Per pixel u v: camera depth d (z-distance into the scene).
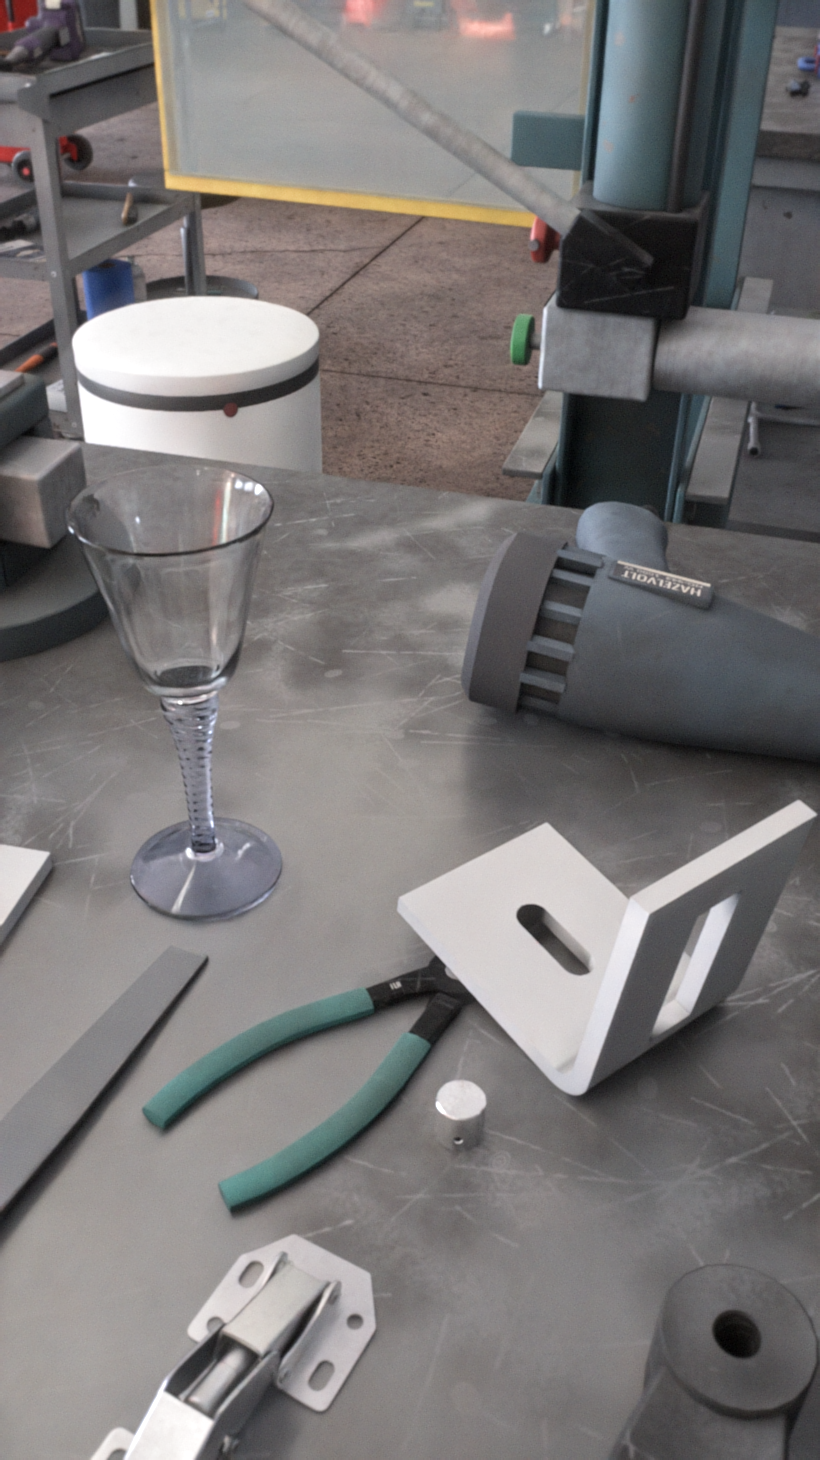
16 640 0.688
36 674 0.681
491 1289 0.397
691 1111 0.454
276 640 0.713
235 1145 0.439
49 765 0.616
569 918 0.512
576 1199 0.424
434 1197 0.424
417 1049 0.467
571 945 0.508
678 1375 0.337
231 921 0.530
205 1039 0.478
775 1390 0.333
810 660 0.594
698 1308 0.352
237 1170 0.431
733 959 0.460
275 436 1.753
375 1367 0.376
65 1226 0.413
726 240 1.599
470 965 0.489
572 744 0.635
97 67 2.699
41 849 0.565
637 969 0.405
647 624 0.593
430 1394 0.369
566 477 1.184
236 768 0.616
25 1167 0.421
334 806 0.593
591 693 0.605
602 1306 0.392
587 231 0.905
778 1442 0.326
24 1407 0.364
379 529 0.827
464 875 0.524
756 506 2.459
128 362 1.680
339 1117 0.442
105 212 3.229
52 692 0.667
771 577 0.781
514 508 0.855
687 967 0.499
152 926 0.527
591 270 0.947
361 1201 0.422
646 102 0.881
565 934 0.509
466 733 0.642
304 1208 0.420
